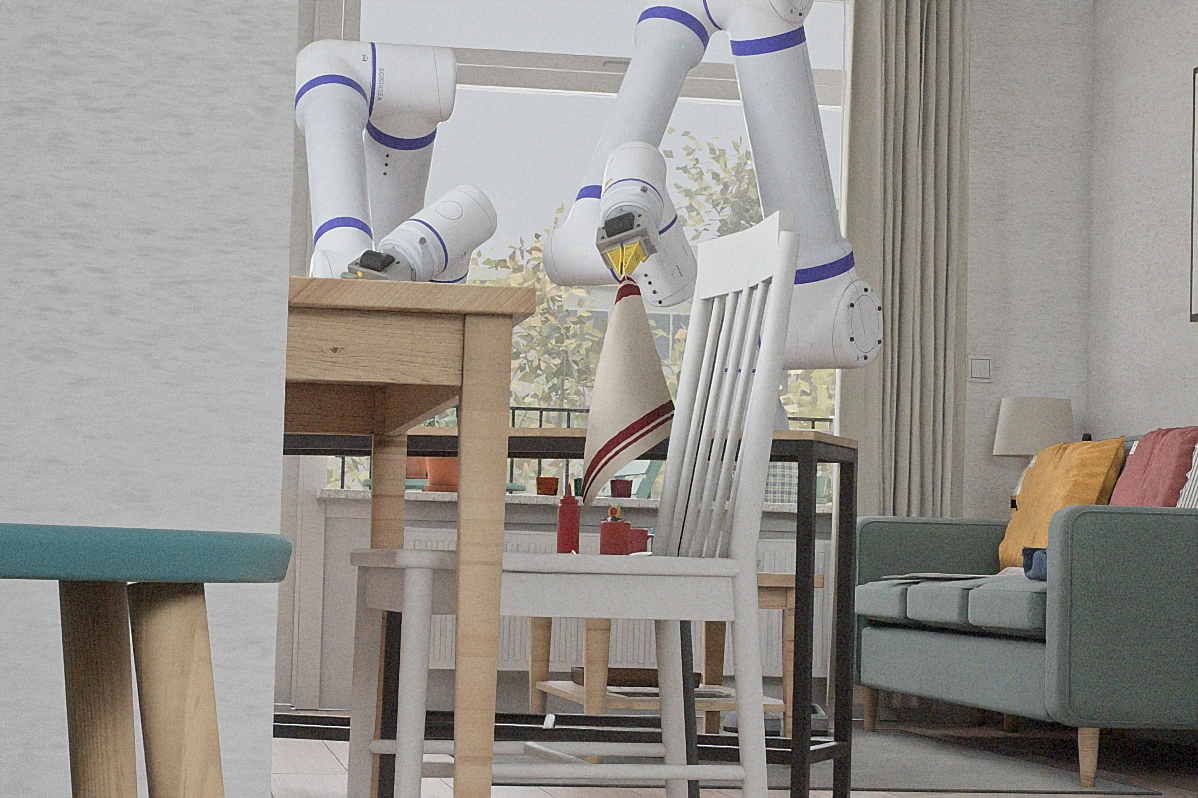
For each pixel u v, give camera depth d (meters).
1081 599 5.552
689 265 4.272
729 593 3.168
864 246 7.777
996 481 8.051
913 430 7.720
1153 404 7.556
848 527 4.881
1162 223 7.539
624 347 3.971
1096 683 5.543
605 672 5.833
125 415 2.169
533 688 6.712
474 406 2.965
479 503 2.962
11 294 2.160
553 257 4.342
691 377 3.549
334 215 4.356
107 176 2.177
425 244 4.154
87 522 2.159
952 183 7.800
